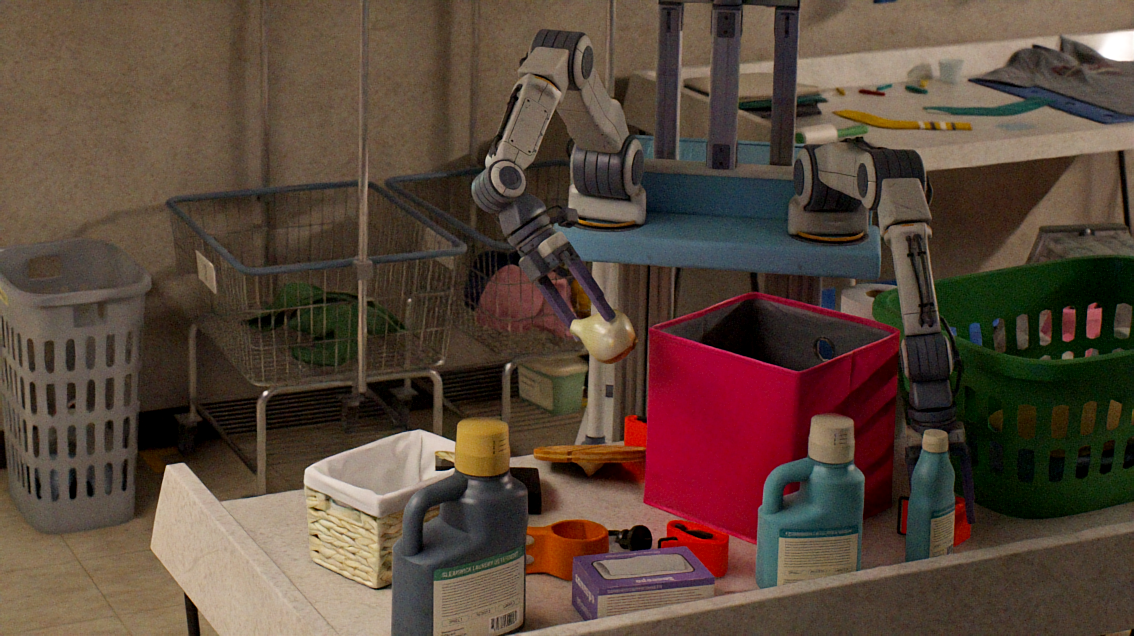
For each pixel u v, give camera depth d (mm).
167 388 5943
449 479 3010
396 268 5765
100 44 5704
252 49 5860
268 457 5892
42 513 5406
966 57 6605
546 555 3250
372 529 3194
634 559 3121
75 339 5304
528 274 3398
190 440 5867
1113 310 3874
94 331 5317
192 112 5830
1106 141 5952
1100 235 5215
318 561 3285
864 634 3065
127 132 5773
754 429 3338
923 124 5969
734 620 2988
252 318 5716
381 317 5501
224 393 6007
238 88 5865
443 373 6031
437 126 6100
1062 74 6517
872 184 3446
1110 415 3631
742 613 2992
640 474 3631
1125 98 6257
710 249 3796
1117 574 3219
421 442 3403
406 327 5604
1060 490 3452
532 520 3451
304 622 2931
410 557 2984
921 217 3384
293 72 5915
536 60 3563
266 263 5931
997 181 6838
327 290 6065
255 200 5940
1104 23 6882
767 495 3166
